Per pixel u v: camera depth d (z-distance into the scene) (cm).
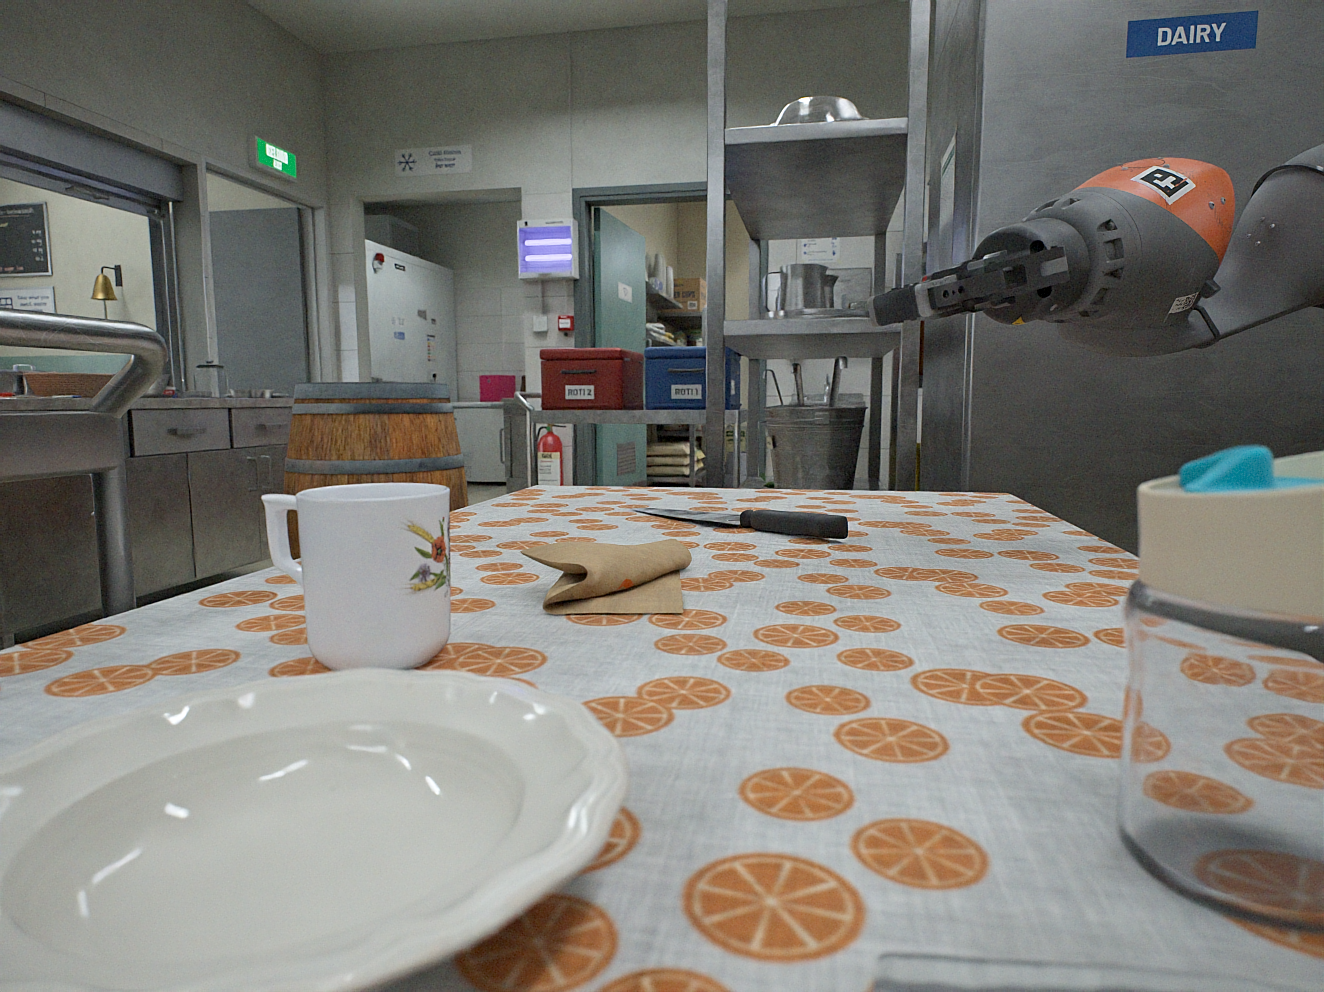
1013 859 24.5
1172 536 22.0
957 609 53.6
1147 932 21.2
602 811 20.2
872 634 48.0
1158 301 67.7
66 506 281.6
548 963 20.1
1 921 17.4
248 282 523.5
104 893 21.5
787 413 192.5
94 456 67.5
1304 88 138.4
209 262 419.1
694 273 860.9
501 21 465.7
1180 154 142.9
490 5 446.8
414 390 291.6
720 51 174.0
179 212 414.4
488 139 495.1
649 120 476.0
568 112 484.3
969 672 41.3
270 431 385.6
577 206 488.4
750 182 206.7
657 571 61.2
